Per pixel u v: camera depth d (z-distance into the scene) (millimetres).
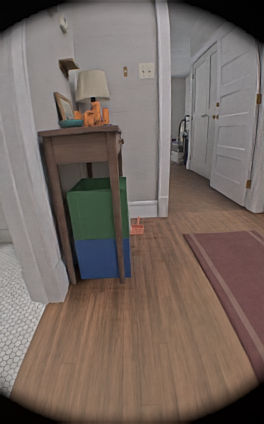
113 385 561
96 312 849
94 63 1343
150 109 1472
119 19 1214
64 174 1095
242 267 1061
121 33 1257
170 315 813
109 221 923
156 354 656
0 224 1337
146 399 515
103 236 956
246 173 1801
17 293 966
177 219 1733
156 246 1335
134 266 1144
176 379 566
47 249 793
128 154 1607
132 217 1812
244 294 875
